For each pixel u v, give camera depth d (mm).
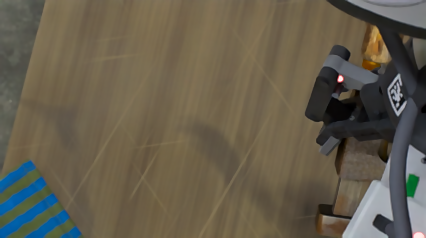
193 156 507
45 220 503
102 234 504
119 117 509
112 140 508
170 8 514
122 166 507
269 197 506
